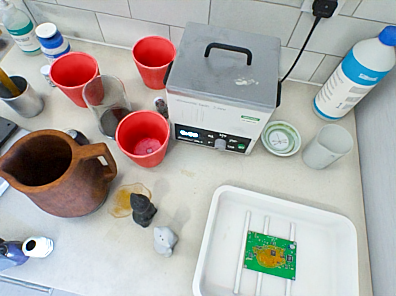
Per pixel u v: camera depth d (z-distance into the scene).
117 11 0.623
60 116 0.612
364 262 0.497
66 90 0.544
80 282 0.457
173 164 0.570
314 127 0.635
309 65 0.648
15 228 0.492
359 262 0.496
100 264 0.472
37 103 0.593
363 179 0.573
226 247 0.494
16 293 1.200
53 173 0.496
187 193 0.542
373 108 0.589
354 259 0.456
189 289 0.461
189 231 0.507
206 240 0.458
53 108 0.621
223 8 0.560
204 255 0.446
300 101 0.670
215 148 0.541
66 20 0.681
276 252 0.487
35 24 0.717
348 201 0.552
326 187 0.564
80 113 0.618
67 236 0.491
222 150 0.543
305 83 0.699
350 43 0.572
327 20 0.537
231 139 0.526
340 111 0.602
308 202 0.546
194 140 0.564
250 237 0.498
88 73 0.627
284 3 0.523
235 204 0.532
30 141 0.394
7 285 1.213
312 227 0.520
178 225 0.511
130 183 0.545
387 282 0.448
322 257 0.494
